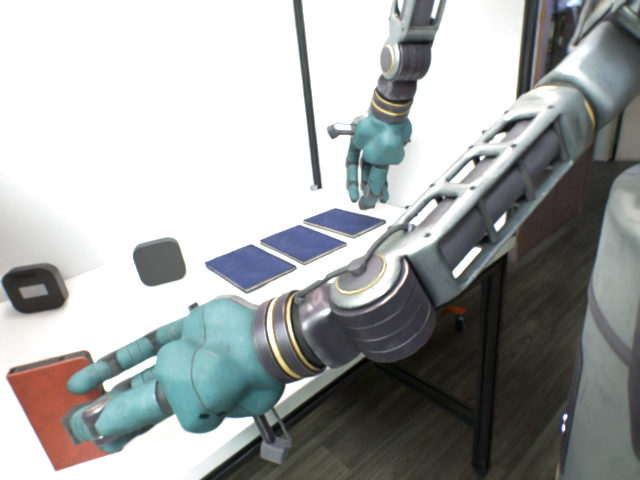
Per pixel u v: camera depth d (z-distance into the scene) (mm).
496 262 1012
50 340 796
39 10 871
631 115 3861
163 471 518
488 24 889
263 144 1301
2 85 860
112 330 806
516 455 1382
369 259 368
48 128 928
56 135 940
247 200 1312
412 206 416
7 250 933
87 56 943
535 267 2430
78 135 968
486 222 400
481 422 1252
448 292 386
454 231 386
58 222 984
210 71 1135
